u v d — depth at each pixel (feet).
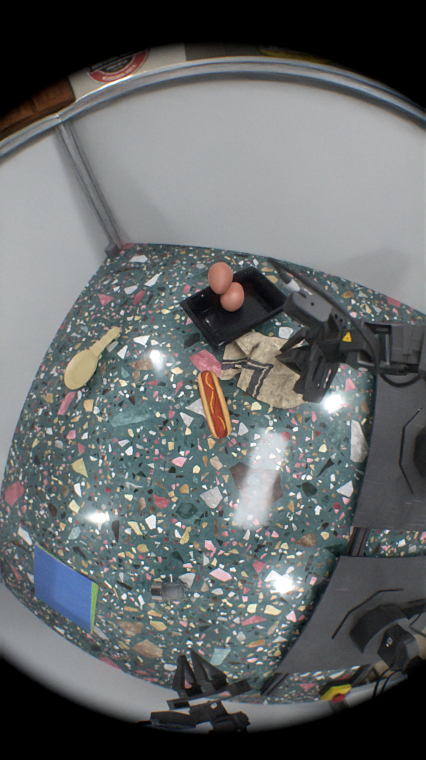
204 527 1.288
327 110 0.499
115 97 0.523
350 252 1.540
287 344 1.128
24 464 1.484
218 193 1.433
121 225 1.975
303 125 0.679
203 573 1.177
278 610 1.031
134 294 1.939
